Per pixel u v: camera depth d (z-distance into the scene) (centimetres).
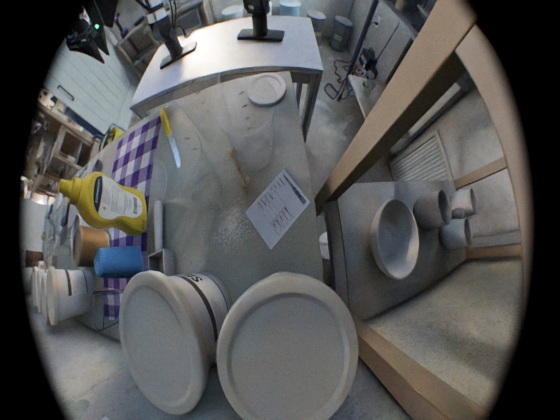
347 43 149.8
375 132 12.7
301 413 9.4
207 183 26.8
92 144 139.0
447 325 14.3
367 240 31.1
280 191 26.4
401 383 9.1
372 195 32.6
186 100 30.5
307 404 9.5
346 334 10.2
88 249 17.3
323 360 10.1
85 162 137.1
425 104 7.1
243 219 25.8
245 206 26.1
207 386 17.5
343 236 31.2
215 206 26.2
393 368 10.8
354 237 31.2
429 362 11.2
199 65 35.5
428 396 5.8
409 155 98.3
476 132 35.4
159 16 21.4
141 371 9.5
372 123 12.9
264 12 28.6
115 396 9.3
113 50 74.2
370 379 14.4
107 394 8.7
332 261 30.7
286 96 29.8
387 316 27.4
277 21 39.3
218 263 24.7
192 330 10.3
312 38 37.1
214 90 30.6
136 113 38.5
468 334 9.6
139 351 9.9
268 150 27.7
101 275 14.6
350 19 123.6
